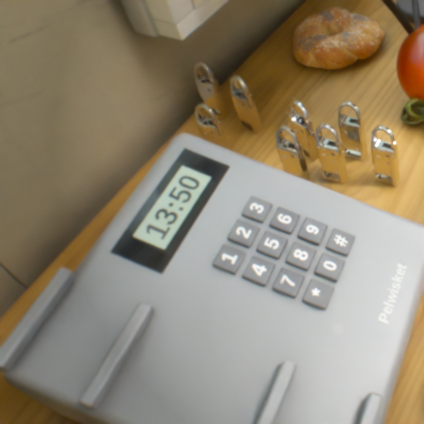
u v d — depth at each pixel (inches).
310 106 20.05
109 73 16.43
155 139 19.13
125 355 11.07
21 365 10.63
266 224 14.11
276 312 12.76
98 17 15.47
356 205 15.16
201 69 20.41
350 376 12.28
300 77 21.20
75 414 11.10
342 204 15.06
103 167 17.21
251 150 18.61
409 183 17.46
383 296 13.70
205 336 12.00
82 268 12.23
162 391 11.07
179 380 11.29
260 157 18.37
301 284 13.25
